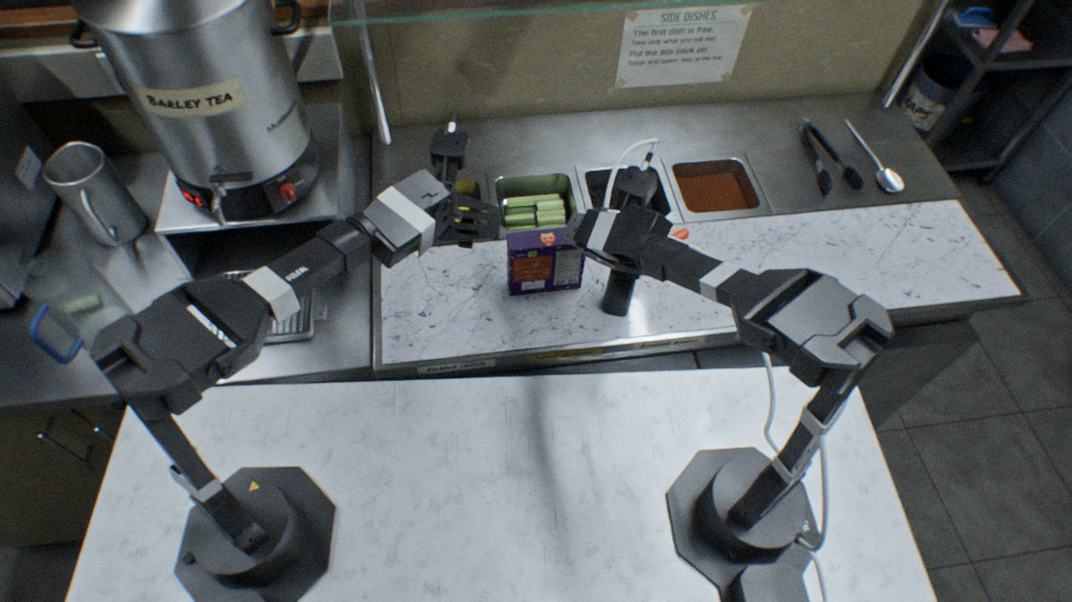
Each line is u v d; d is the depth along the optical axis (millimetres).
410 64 1276
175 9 797
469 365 1081
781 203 1285
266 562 796
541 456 957
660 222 745
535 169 1319
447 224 795
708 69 1383
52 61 1139
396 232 684
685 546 879
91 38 1140
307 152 1074
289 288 615
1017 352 2133
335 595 843
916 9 1328
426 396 1008
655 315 1124
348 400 1001
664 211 1299
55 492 1376
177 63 825
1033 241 2401
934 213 1277
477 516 905
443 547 880
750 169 1333
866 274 1186
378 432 972
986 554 1761
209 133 920
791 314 582
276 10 1141
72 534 1601
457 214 773
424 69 1290
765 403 1014
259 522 813
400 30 1213
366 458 949
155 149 1357
